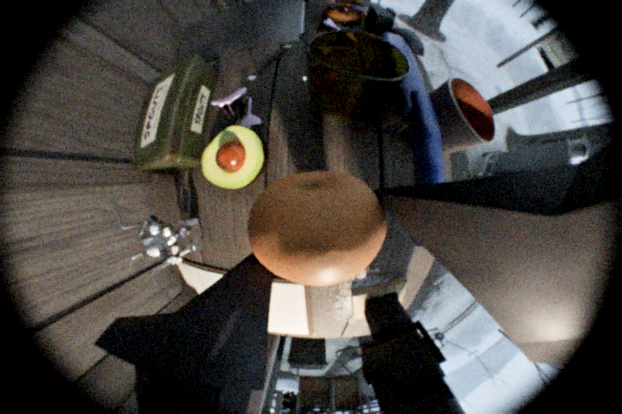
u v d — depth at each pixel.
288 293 0.159
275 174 0.143
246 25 0.080
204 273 0.168
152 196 0.175
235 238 0.157
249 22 0.076
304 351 0.753
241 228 0.154
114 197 0.093
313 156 0.138
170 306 0.151
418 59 0.096
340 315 0.169
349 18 0.075
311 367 0.627
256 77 0.125
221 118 0.136
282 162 0.141
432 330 1.133
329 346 1.287
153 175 0.156
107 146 0.068
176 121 0.088
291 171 0.141
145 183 0.157
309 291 0.159
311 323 0.173
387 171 0.134
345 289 0.159
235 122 0.137
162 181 0.156
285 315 0.169
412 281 0.152
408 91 0.065
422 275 0.150
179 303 0.179
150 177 0.164
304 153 0.138
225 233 0.157
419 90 0.059
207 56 0.111
